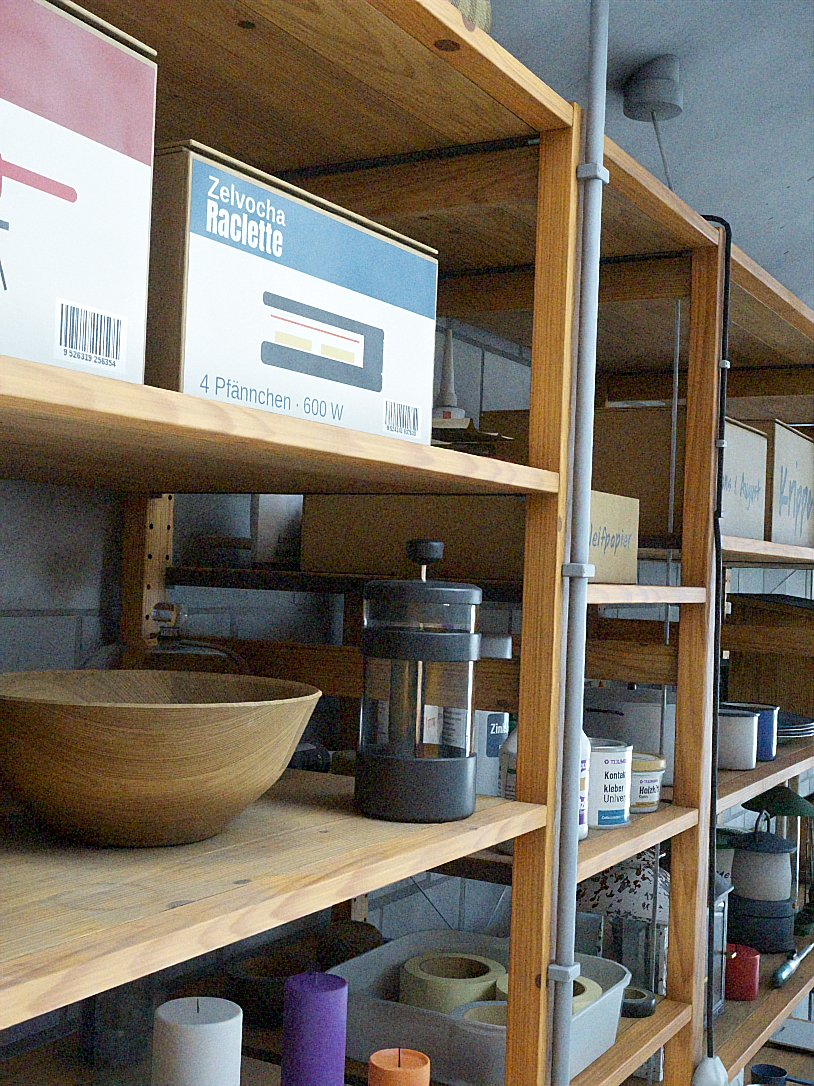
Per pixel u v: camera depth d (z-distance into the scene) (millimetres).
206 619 1538
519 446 1712
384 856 899
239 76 1047
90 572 1368
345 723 1750
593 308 1140
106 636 1391
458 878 2120
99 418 667
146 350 779
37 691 1020
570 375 1143
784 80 1741
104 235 705
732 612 2449
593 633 2481
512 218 1433
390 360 957
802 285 2573
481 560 1229
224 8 920
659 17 1492
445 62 1002
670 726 1648
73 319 685
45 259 666
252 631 1618
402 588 1025
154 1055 993
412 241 979
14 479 1239
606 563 1285
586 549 1137
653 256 1591
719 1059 1514
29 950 654
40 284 663
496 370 2194
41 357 665
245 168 811
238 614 1593
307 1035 1124
